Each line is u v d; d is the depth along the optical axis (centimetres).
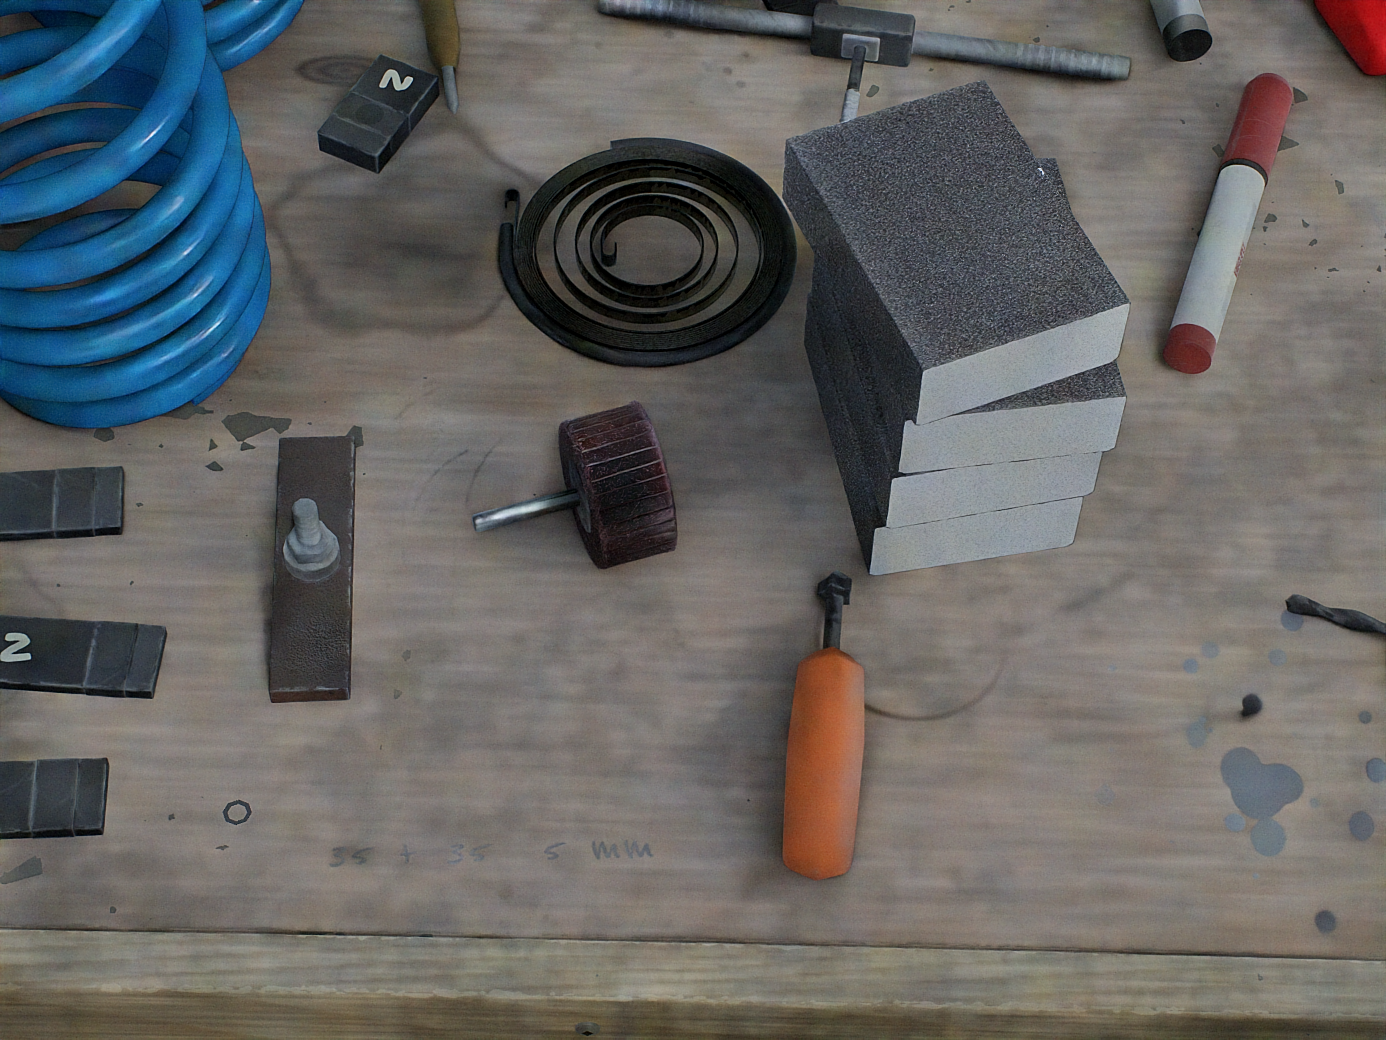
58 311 87.4
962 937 84.8
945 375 83.7
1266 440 96.0
